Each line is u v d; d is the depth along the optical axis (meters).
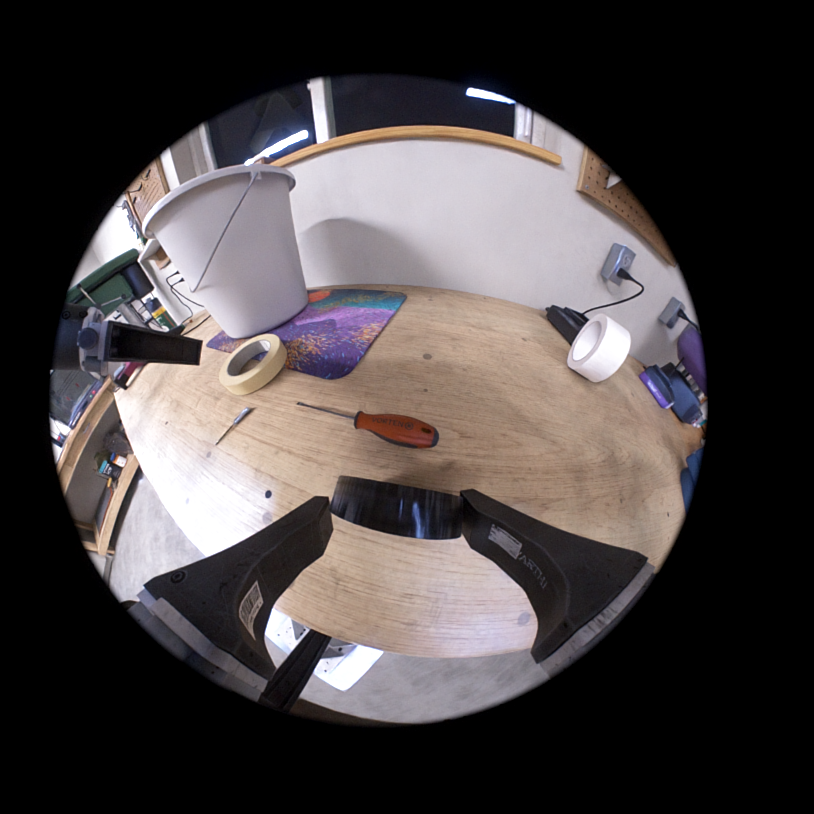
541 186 0.127
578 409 0.150
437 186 0.214
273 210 0.154
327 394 0.186
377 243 0.357
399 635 0.056
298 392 0.190
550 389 0.173
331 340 0.248
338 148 0.160
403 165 0.187
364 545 0.098
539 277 0.296
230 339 0.299
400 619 0.064
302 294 0.309
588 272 0.213
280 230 0.186
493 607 0.059
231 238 0.139
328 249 0.387
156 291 0.535
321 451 0.144
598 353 0.131
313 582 0.080
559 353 0.222
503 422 0.151
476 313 0.304
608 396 0.156
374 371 0.204
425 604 0.069
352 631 0.058
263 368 0.185
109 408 0.636
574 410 0.150
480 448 0.137
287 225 0.195
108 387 0.509
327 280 0.472
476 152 0.125
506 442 0.138
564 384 0.177
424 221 0.288
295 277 0.268
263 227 0.160
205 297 0.188
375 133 0.125
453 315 0.295
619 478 0.086
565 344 0.242
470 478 0.122
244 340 0.284
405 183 0.222
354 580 0.083
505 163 0.122
